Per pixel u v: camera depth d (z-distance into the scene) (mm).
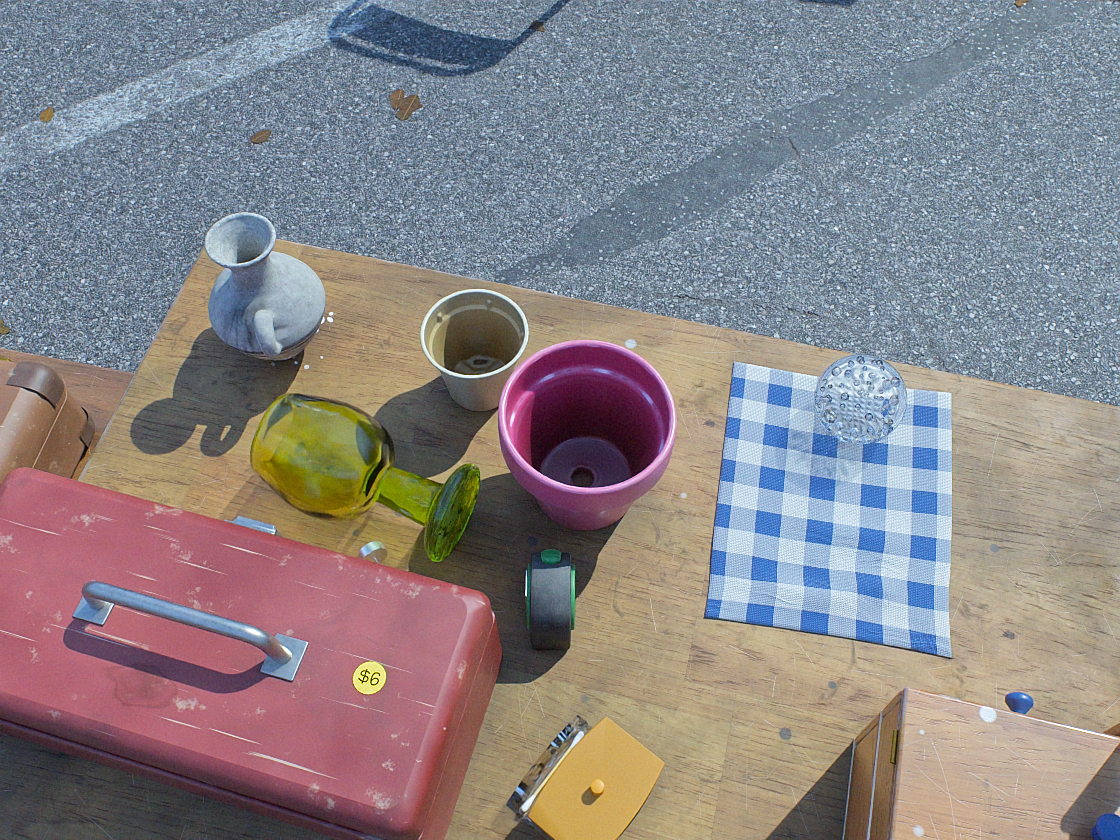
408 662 709
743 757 821
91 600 708
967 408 977
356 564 746
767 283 1985
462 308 953
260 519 925
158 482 944
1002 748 678
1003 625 873
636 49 2305
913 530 915
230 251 908
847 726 833
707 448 958
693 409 978
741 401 980
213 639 718
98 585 694
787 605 879
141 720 691
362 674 704
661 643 867
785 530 916
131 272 2008
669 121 2196
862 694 845
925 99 2223
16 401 1168
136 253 2031
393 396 987
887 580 890
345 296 1045
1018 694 733
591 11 2367
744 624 875
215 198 2099
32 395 1178
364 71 2276
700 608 882
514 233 2050
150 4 2388
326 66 2285
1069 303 1958
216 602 731
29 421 1170
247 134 2186
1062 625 873
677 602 885
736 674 854
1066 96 2225
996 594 886
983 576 894
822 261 2011
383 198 2096
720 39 2319
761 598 883
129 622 724
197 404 984
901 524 918
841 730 831
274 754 679
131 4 2389
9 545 753
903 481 939
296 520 925
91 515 765
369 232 2053
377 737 684
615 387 893
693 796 807
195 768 681
